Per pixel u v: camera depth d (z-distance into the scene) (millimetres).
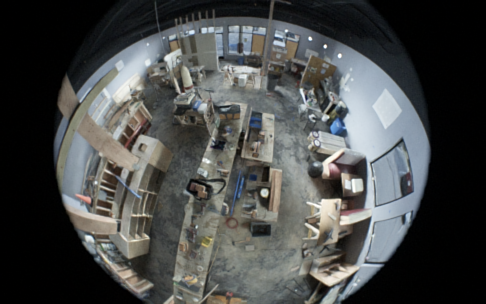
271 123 2844
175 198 2480
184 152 3201
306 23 3574
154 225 1964
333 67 3628
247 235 2117
